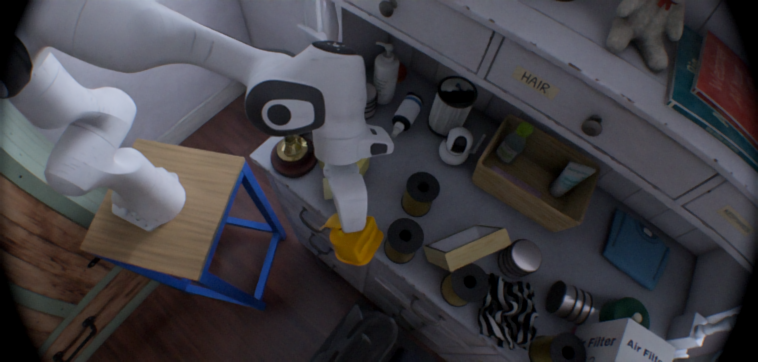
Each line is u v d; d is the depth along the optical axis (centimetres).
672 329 74.0
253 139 199.6
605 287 80.2
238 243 169.6
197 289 144.7
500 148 93.0
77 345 125.4
